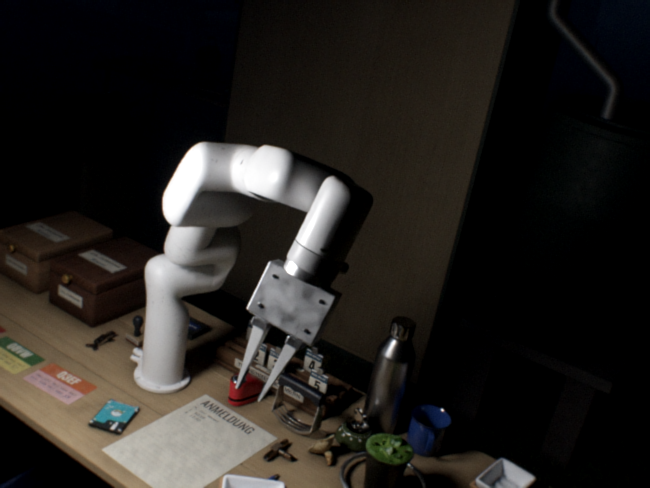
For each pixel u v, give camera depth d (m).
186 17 9.072
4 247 2.039
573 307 2.786
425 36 2.833
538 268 2.819
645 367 3.499
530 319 2.895
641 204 2.617
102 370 1.756
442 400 3.270
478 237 3.151
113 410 1.620
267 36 3.217
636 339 3.113
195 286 1.655
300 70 3.169
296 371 1.825
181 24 9.092
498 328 2.998
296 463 1.577
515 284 2.932
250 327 1.901
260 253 3.531
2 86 6.619
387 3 2.883
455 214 2.946
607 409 3.371
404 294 3.161
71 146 3.490
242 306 3.679
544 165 2.777
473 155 2.847
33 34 8.595
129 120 3.702
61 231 2.100
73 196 3.567
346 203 1.040
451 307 3.188
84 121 3.499
